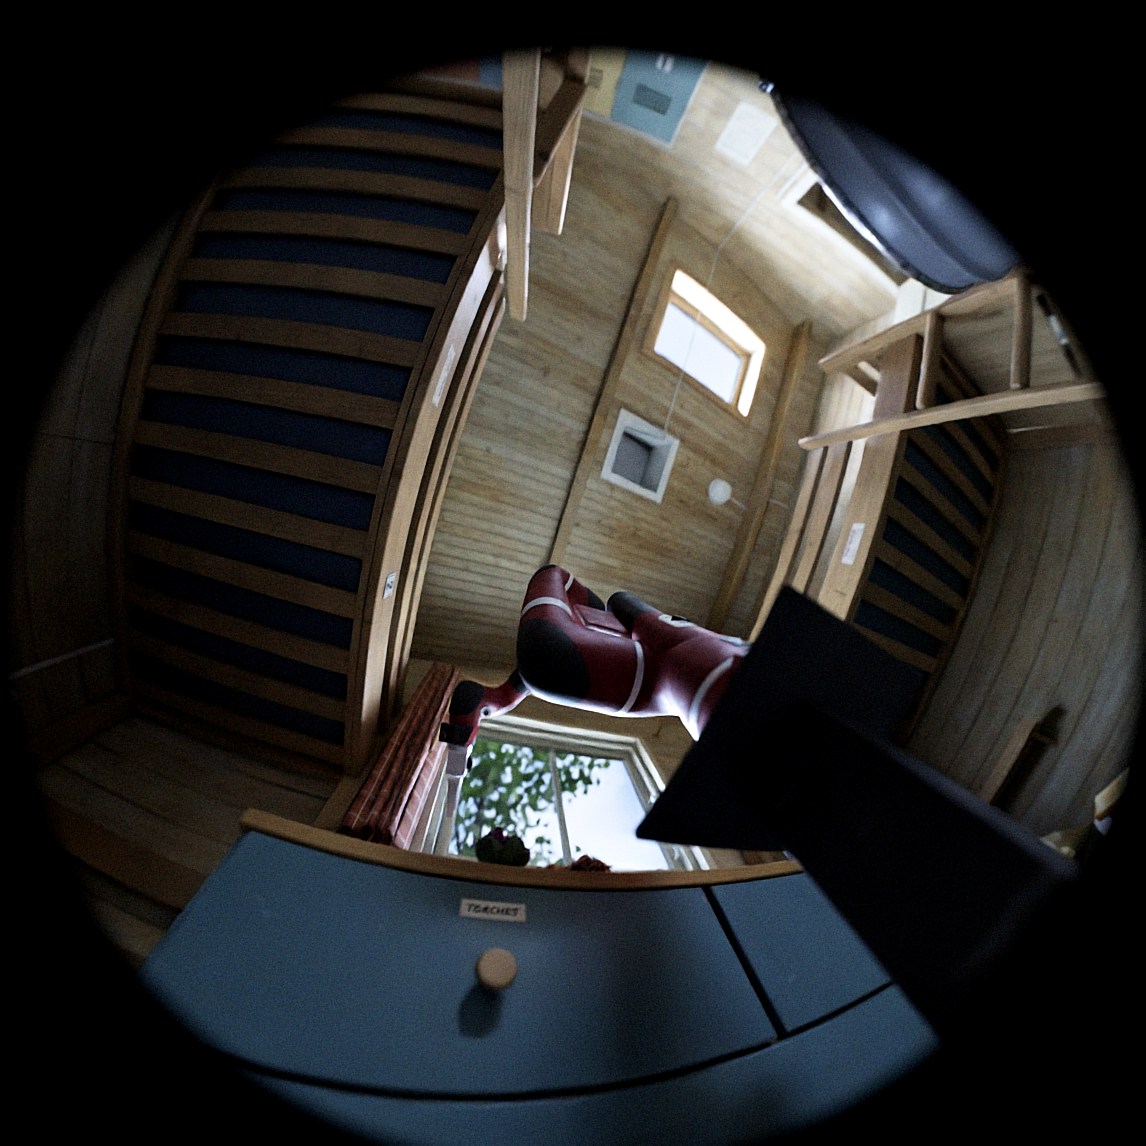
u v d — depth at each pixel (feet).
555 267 4.706
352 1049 0.464
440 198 1.686
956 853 0.341
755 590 8.667
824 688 0.789
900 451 2.741
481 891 1.079
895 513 2.991
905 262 1.074
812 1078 0.519
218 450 1.930
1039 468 2.677
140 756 1.924
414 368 2.011
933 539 3.186
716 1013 0.758
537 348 5.155
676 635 1.583
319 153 1.372
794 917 1.190
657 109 2.318
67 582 1.515
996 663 3.090
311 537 2.252
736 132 2.884
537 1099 0.490
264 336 1.770
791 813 0.671
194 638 2.294
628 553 7.227
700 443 7.088
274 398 1.926
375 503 2.215
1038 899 0.209
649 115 2.416
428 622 5.966
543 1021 0.680
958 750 3.301
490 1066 0.528
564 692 1.616
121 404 1.586
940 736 3.608
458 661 6.435
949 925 0.294
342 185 1.497
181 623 2.238
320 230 1.596
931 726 3.783
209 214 1.299
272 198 1.431
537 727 5.097
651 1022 0.719
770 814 0.721
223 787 2.169
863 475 3.121
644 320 5.658
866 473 3.083
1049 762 2.171
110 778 1.586
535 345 5.117
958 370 2.593
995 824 0.313
